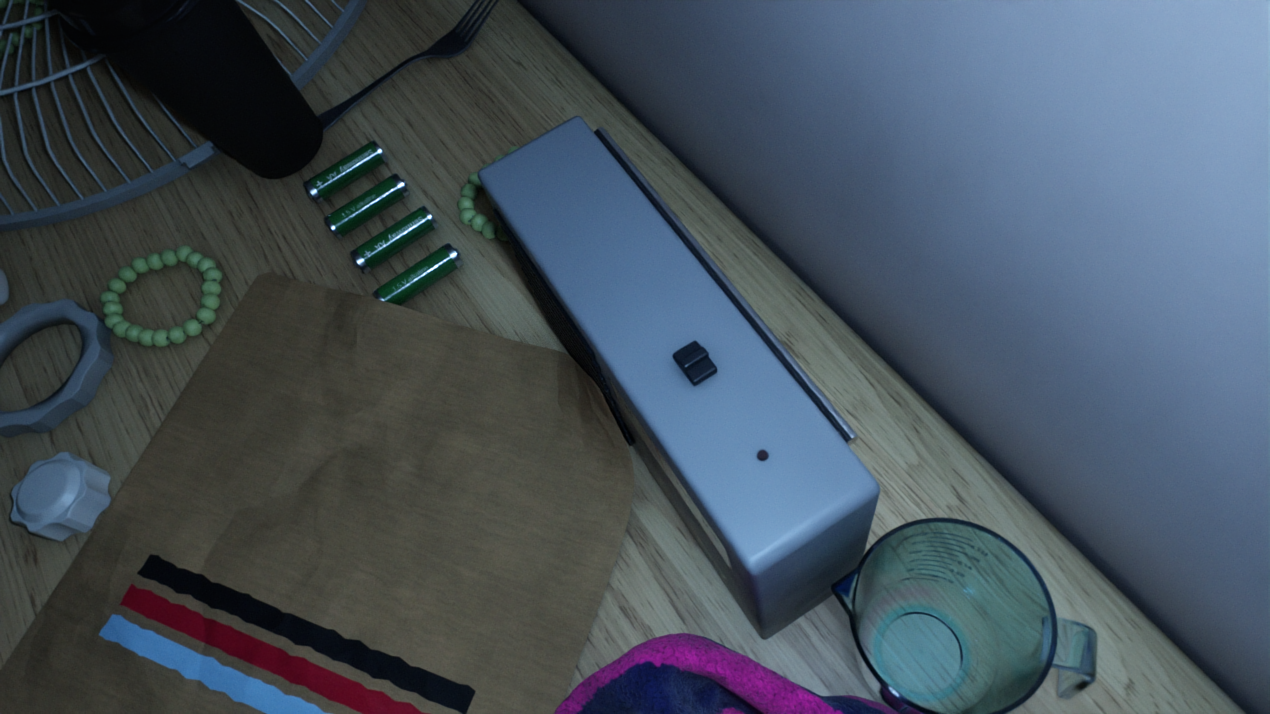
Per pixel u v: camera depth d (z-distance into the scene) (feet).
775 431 0.936
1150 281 0.801
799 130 1.198
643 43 1.484
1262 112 0.610
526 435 1.412
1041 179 0.843
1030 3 0.725
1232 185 0.666
